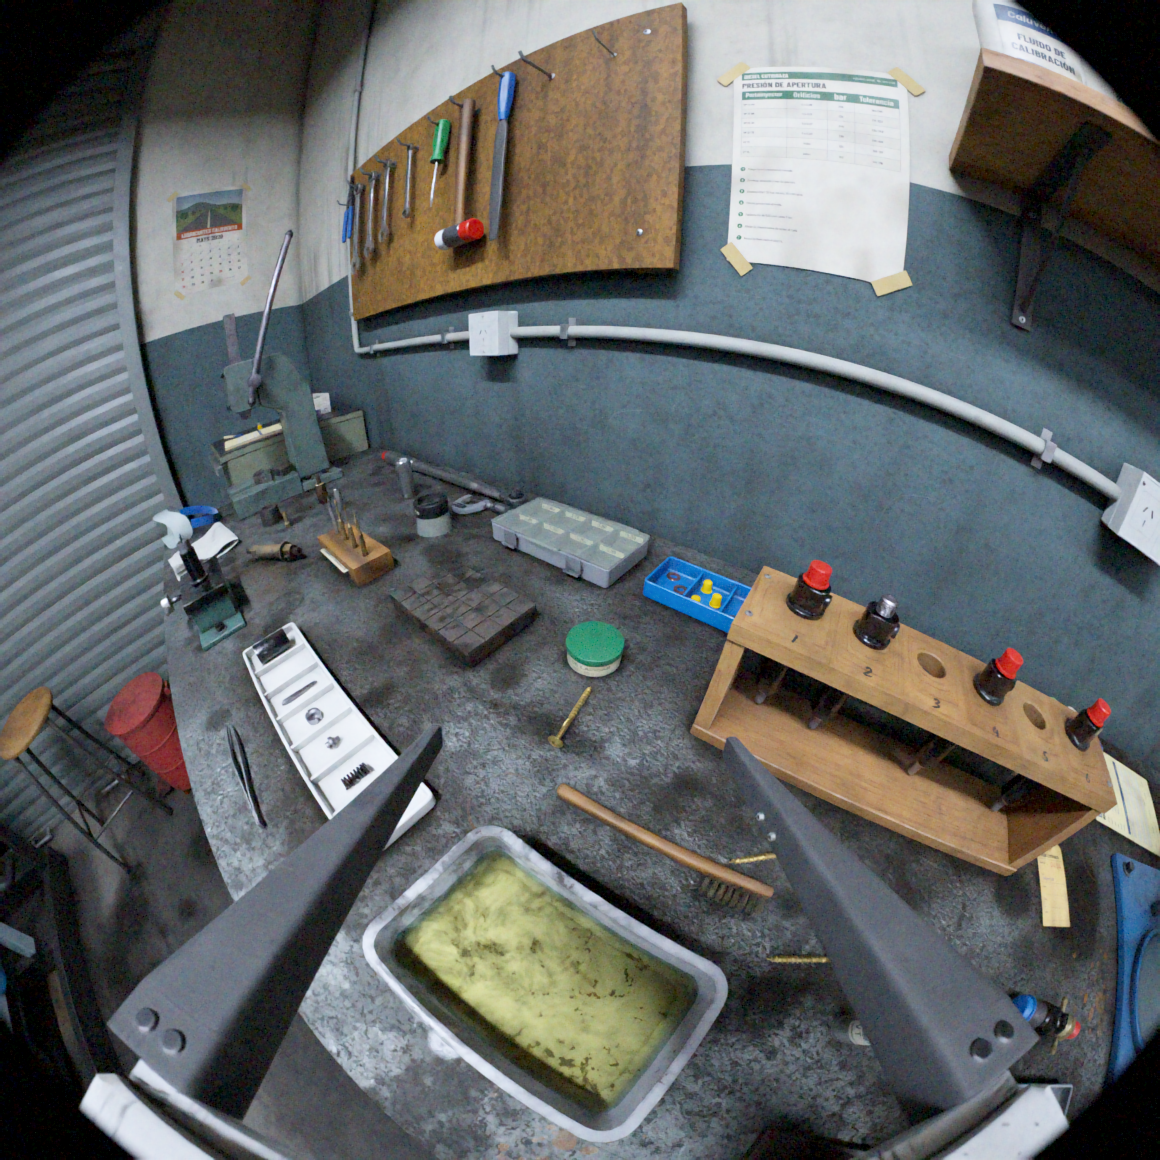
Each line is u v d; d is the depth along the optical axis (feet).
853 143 0.584
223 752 0.816
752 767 0.360
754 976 0.501
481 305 1.944
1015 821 0.563
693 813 0.840
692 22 0.453
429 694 1.113
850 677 0.661
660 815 0.839
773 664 0.923
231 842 0.614
